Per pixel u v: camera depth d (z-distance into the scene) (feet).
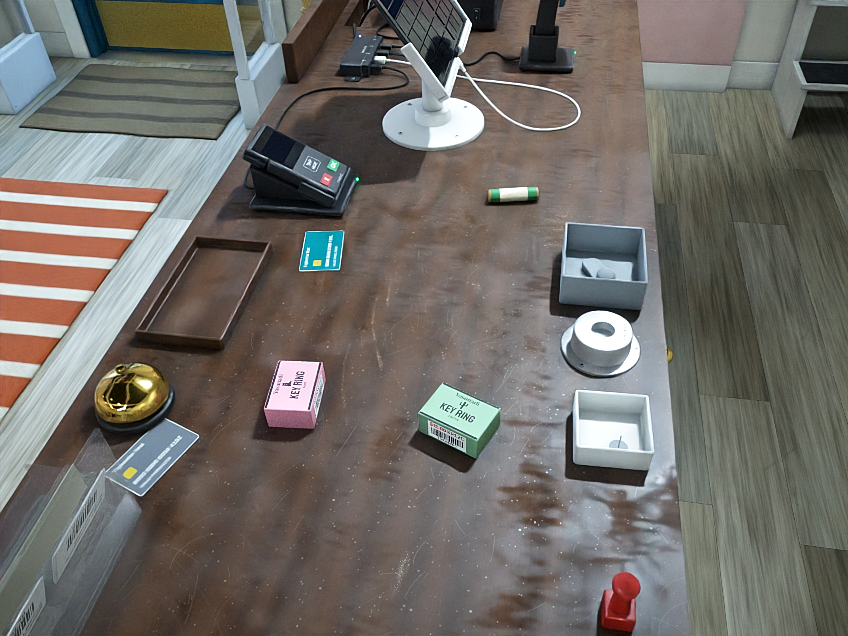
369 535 2.336
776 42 10.151
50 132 10.362
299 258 3.343
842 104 10.233
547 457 2.527
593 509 2.377
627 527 2.327
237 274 3.255
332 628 2.126
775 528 5.650
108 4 11.671
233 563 2.281
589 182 3.704
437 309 3.073
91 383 2.836
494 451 2.551
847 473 5.979
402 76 4.600
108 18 11.831
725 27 9.991
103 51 12.134
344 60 4.607
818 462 6.063
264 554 2.300
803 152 9.395
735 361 6.885
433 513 2.385
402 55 4.733
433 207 3.593
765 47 10.219
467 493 2.434
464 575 2.230
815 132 9.730
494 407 2.561
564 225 3.457
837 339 7.046
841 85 9.066
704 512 5.767
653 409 2.661
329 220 3.543
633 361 2.811
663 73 10.523
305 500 2.435
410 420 2.659
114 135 10.246
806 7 9.332
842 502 5.792
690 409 6.498
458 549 2.291
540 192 3.655
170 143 10.044
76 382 6.955
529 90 4.417
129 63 11.882
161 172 9.528
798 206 8.579
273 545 2.321
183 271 3.281
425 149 3.963
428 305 3.092
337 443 2.596
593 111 4.213
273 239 3.450
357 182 3.769
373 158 3.928
